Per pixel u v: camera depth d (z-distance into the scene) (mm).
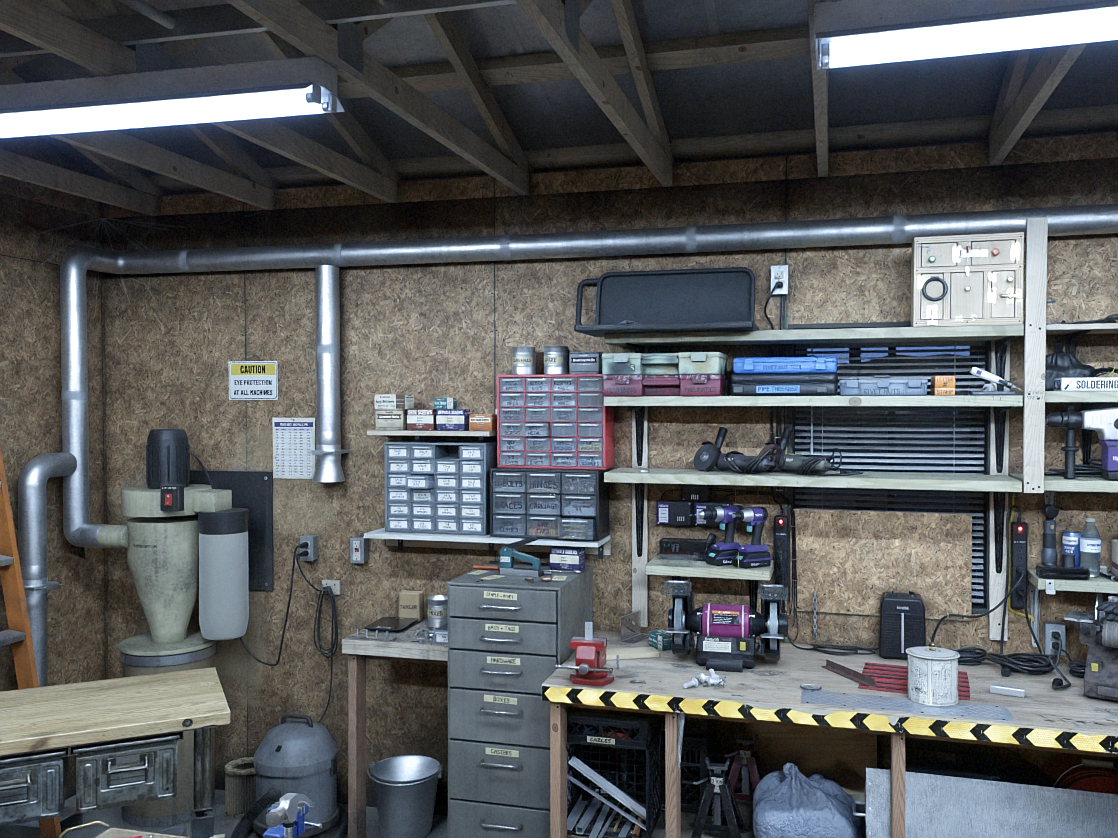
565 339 4138
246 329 4547
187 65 3773
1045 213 3526
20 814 2931
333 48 2535
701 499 3959
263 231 4511
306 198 4448
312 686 4498
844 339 3577
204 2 3412
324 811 4093
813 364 3582
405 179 4384
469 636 3689
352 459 4418
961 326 3438
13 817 2924
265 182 4425
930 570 3761
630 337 3753
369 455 4395
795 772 3383
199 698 3277
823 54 2161
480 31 3429
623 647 3845
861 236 3696
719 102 3711
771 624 3508
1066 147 3614
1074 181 3609
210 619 4245
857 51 2142
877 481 3524
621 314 4020
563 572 3920
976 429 3736
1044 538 3576
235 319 4561
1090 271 3602
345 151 4275
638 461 4045
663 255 4018
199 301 4610
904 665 3600
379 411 4197
